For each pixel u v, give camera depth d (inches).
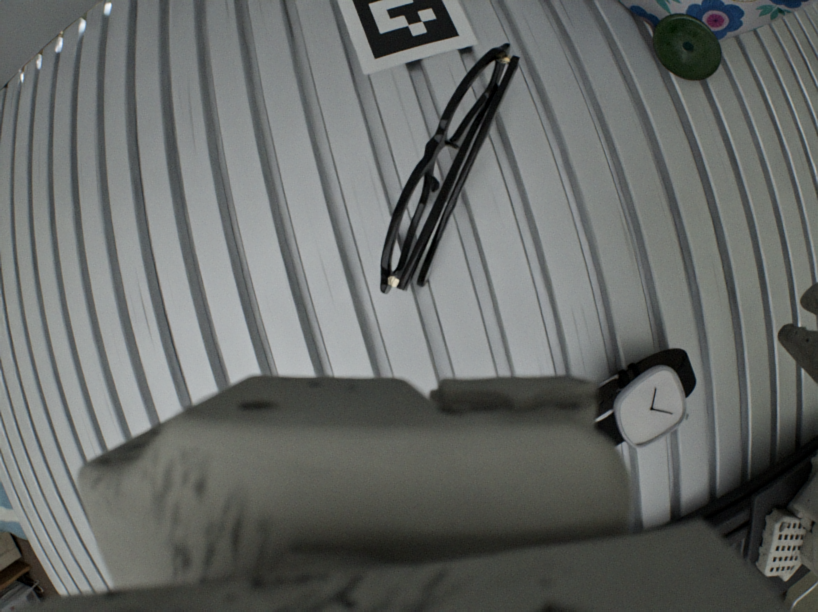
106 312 9.95
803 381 9.16
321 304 9.64
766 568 7.55
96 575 10.78
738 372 9.72
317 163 9.47
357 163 9.40
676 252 9.17
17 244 10.03
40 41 9.10
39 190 9.87
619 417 7.59
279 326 9.72
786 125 8.65
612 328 9.57
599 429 7.84
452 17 9.03
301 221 9.54
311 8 9.16
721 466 9.44
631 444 7.62
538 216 9.29
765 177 9.13
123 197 9.72
